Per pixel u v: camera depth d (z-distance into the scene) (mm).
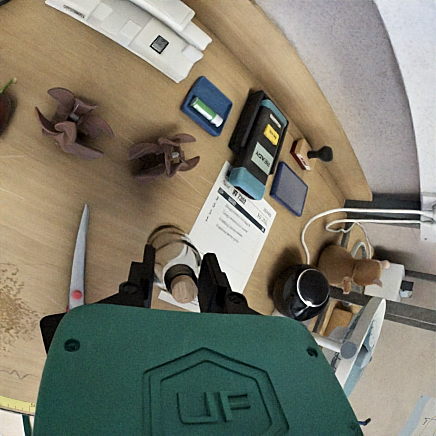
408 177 468
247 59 341
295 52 300
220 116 326
